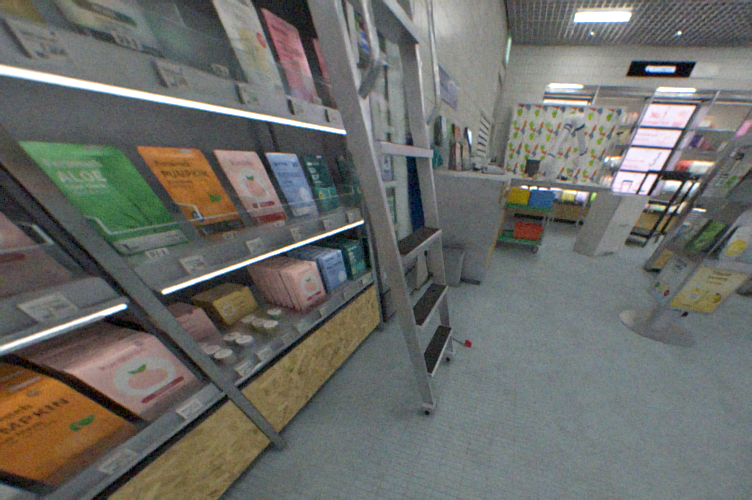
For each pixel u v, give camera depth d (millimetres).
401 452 952
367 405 1116
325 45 399
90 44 358
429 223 912
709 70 3444
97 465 463
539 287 2346
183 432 596
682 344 1699
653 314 1826
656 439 1081
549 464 955
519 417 1123
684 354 1621
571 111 3981
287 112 665
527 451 992
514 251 3254
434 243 958
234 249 614
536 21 3171
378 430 1020
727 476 968
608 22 3030
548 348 1567
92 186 440
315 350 985
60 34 335
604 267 2982
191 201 575
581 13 2933
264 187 735
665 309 1740
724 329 1938
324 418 1047
